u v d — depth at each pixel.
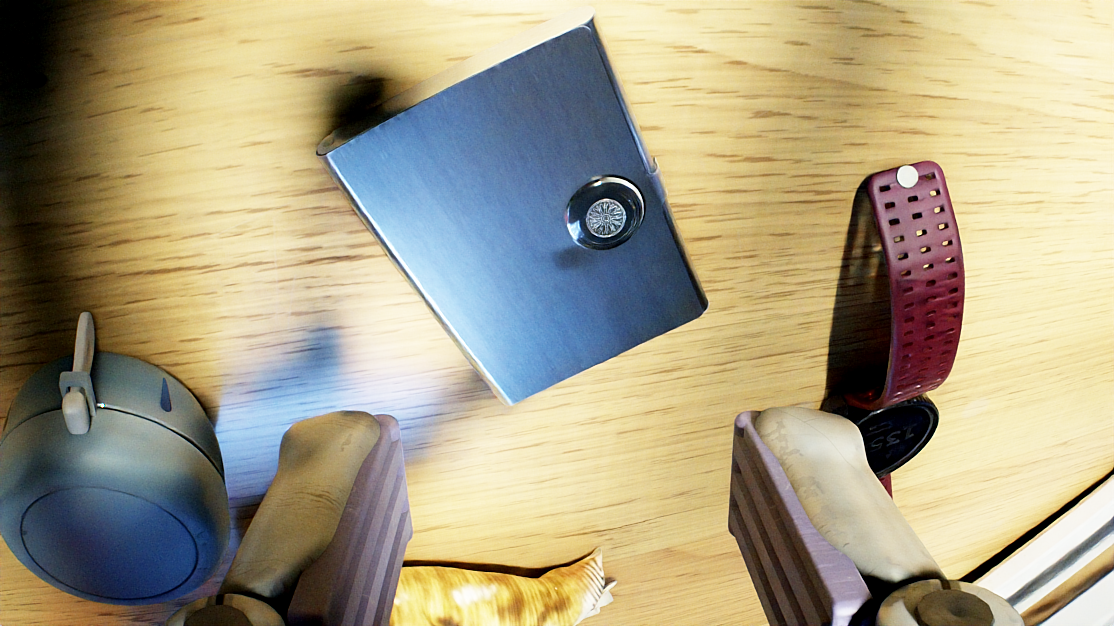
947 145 0.234
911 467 0.371
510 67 0.156
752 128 0.203
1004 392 0.356
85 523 0.145
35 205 0.125
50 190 0.126
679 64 0.181
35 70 0.107
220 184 0.149
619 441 0.272
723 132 0.200
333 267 0.178
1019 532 0.501
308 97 0.147
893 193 0.229
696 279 0.224
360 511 0.073
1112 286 0.330
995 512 0.457
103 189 0.133
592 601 0.299
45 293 0.139
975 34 0.207
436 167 0.165
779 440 0.092
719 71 0.187
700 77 0.186
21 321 0.139
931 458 0.372
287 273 0.173
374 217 0.166
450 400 0.226
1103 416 0.424
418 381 0.216
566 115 0.170
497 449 0.250
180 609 0.053
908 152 0.230
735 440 0.098
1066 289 0.316
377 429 0.085
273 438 0.206
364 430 0.083
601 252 0.201
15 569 0.186
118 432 0.144
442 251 0.181
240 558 0.062
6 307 0.135
